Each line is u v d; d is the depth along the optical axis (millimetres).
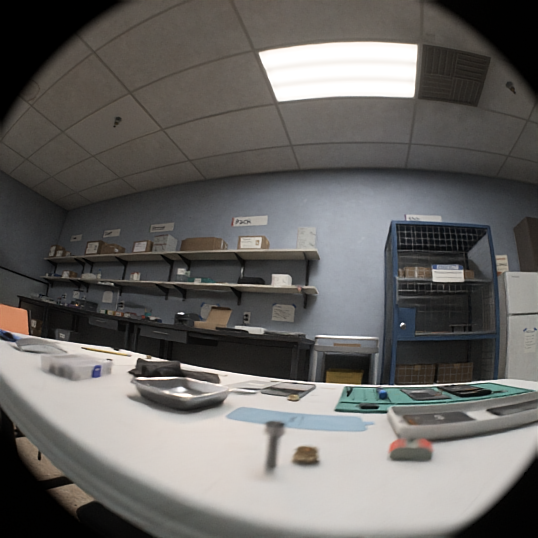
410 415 269
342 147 2638
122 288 3379
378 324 2472
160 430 193
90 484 112
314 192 2996
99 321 2448
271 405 361
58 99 1738
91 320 2535
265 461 158
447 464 135
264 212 3089
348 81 1788
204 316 2947
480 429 179
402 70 1550
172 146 2769
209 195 3366
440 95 1679
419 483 117
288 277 2603
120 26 1168
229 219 3186
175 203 3493
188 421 235
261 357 2677
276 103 2129
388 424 265
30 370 229
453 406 274
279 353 2643
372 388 551
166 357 2945
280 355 2636
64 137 2345
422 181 2701
